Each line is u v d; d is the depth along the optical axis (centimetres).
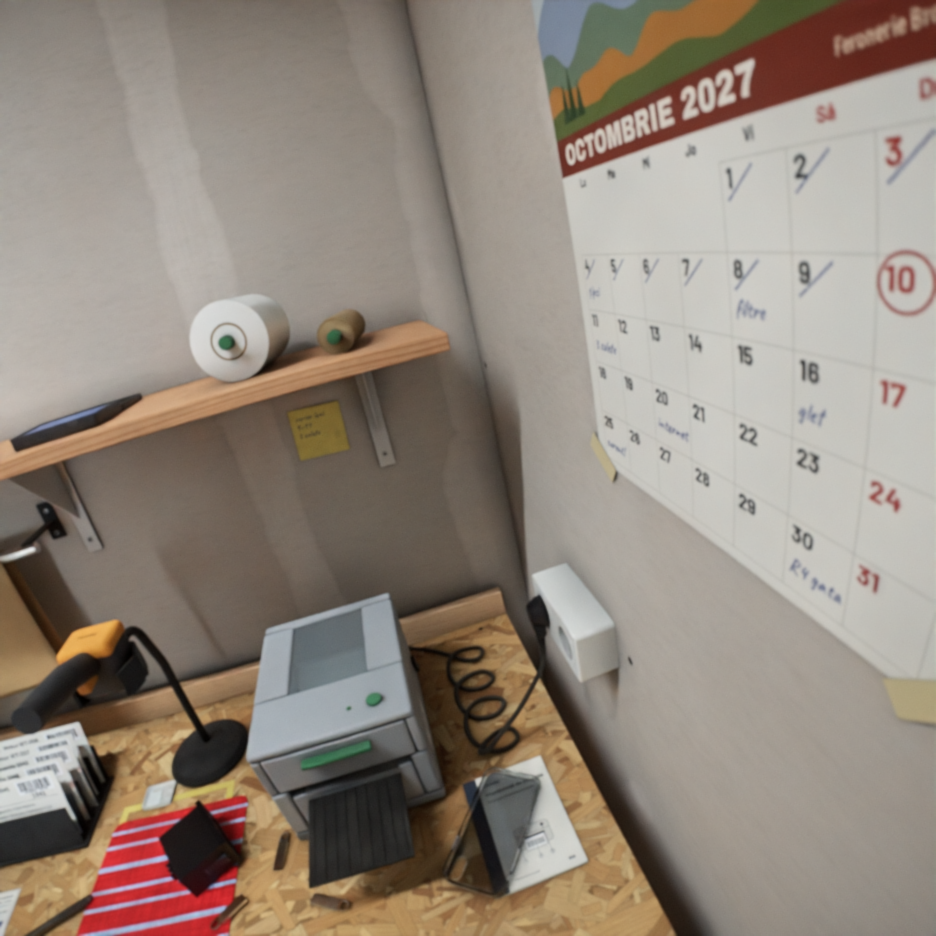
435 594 89.2
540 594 60.6
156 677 80.6
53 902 50.8
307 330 71.0
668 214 25.6
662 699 44.4
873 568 18.7
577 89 29.7
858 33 13.0
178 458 71.4
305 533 79.9
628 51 23.8
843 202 15.8
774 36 15.8
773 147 17.8
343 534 81.5
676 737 43.3
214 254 64.8
